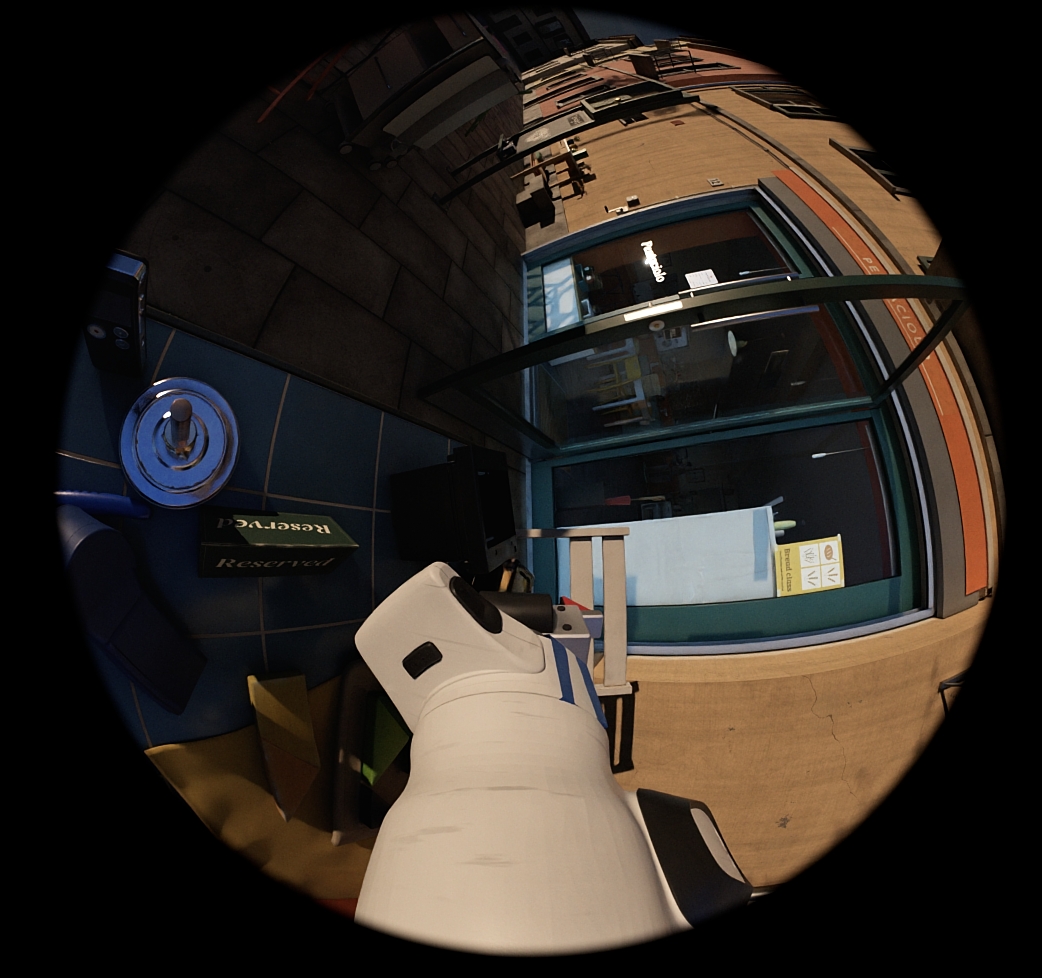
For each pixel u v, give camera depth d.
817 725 0.659
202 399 0.116
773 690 0.816
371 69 0.438
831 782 0.501
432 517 0.241
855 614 0.956
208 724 0.084
